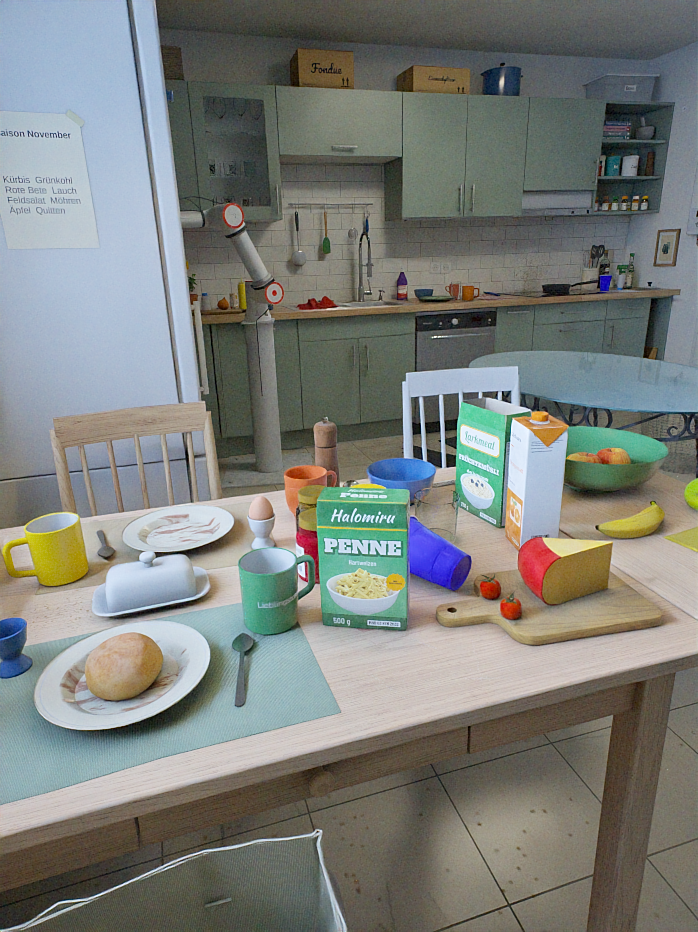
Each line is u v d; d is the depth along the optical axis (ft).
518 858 4.345
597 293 14.410
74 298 5.224
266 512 3.467
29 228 4.972
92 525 3.938
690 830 4.529
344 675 2.475
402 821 4.638
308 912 2.080
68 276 5.161
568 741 5.339
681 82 14.257
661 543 3.501
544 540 2.908
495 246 15.257
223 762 2.073
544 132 13.630
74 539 3.200
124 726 2.238
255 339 11.118
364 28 12.156
